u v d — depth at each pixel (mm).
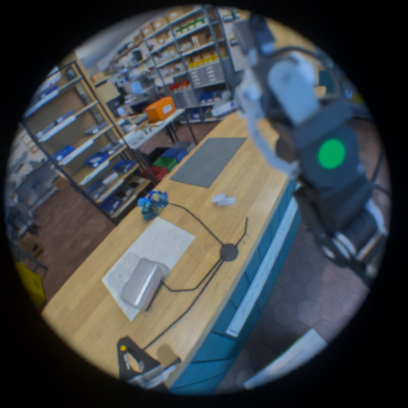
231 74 2693
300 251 1270
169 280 469
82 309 491
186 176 796
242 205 562
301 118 141
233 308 541
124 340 281
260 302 898
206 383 601
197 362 446
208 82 2979
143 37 2905
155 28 2661
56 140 1424
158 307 424
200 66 2803
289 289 1121
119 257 595
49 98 1049
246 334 874
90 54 3234
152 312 420
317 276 1104
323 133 137
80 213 2996
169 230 599
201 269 459
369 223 184
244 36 145
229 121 1066
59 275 2044
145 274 447
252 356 927
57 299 552
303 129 137
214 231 530
